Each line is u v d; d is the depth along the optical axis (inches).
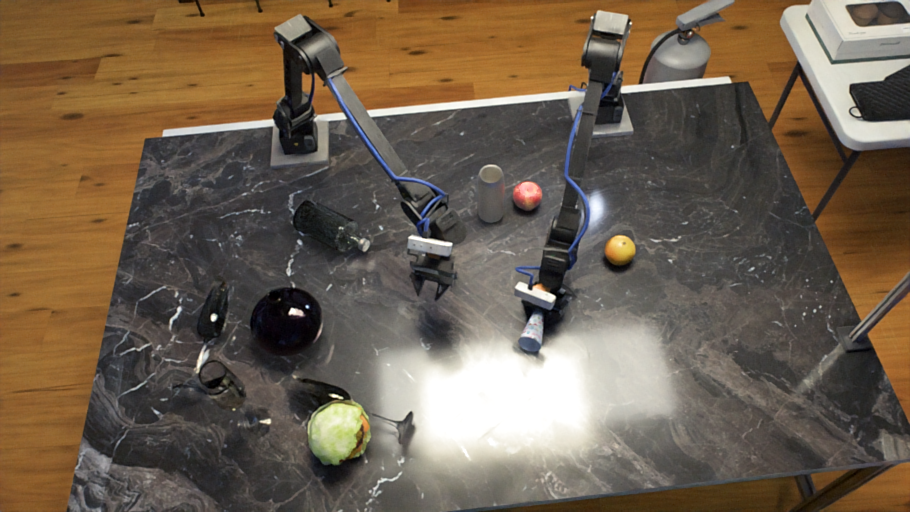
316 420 56.53
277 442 59.75
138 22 136.92
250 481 57.97
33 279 103.88
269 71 127.71
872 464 57.64
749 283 67.01
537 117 80.13
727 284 67.03
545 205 73.03
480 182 67.15
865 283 98.98
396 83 124.86
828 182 109.30
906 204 106.46
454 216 58.18
